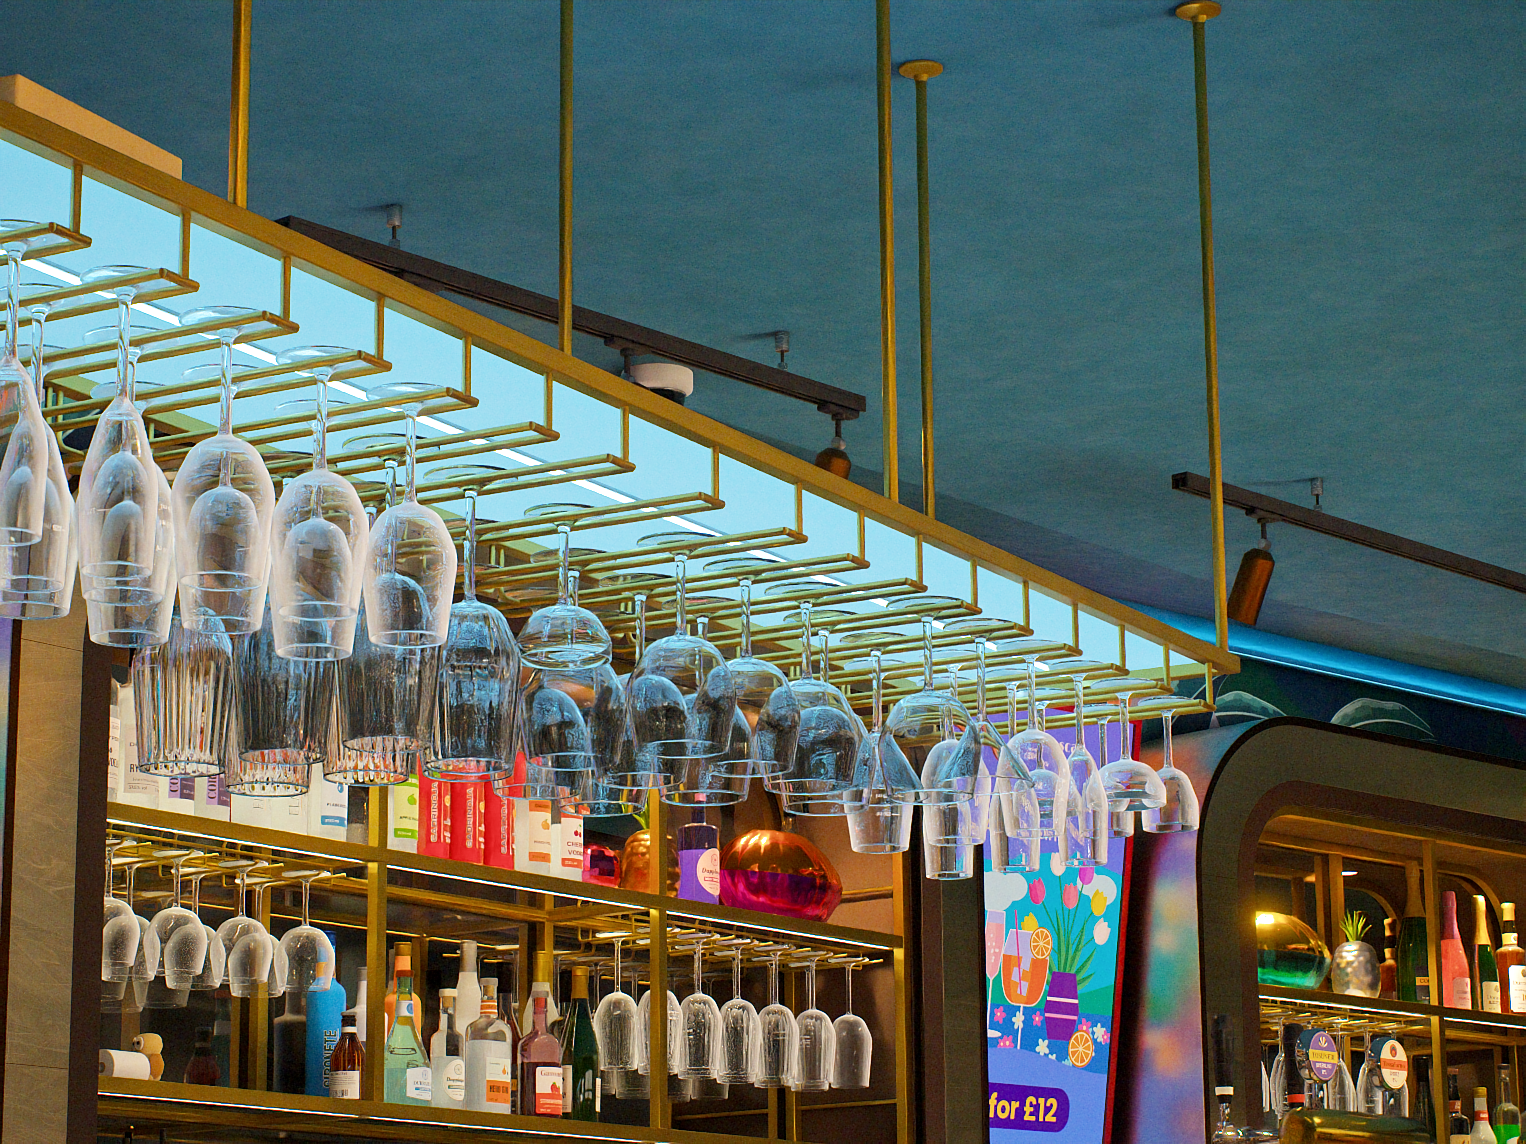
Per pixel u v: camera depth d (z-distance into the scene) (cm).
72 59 461.0
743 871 733.9
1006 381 604.6
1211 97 477.6
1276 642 914.4
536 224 524.9
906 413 622.9
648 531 367.8
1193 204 518.9
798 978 777.1
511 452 336.7
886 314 364.2
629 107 479.4
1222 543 432.2
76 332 300.7
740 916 718.4
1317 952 871.2
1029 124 486.8
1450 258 543.6
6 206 270.1
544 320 538.1
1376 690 949.3
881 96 369.4
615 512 333.1
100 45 456.5
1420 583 750.0
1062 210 520.9
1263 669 918.3
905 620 379.3
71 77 467.1
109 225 274.5
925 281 459.2
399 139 490.3
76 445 643.8
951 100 477.9
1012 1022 811.5
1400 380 606.0
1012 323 573.3
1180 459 653.6
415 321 298.6
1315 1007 879.2
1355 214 523.7
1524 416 628.0
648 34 454.6
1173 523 699.1
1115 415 625.2
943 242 534.4
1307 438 640.6
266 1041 653.2
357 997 665.6
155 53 459.3
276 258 278.0
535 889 675.2
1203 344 585.2
